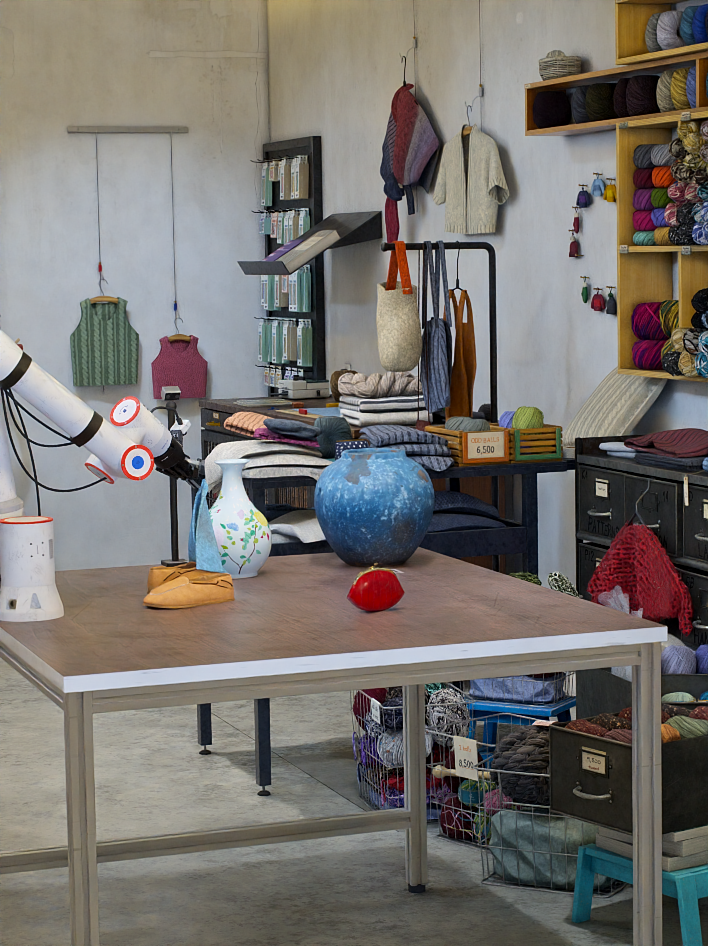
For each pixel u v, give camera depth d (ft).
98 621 15.665
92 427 15.955
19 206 35.602
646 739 15.090
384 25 31.949
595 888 19.251
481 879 19.764
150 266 36.447
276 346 36.066
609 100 25.000
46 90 35.598
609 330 25.884
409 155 30.509
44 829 21.769
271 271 32.659
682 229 22.369
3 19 35.261
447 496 23.741
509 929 18.298
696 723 17.803
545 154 27.232
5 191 35.502
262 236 37.082
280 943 18.038
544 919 18.552
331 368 34.762
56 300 35.942
